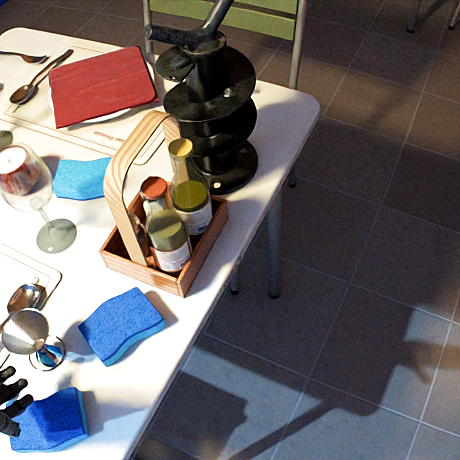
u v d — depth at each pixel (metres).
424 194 1.702
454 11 2.331
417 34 2.218
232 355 1.430
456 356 1.382
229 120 0.737
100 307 0.677
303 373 1.389
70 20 2.434
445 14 2.314
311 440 1.285
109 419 0.619
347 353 1.413
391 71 2.069
